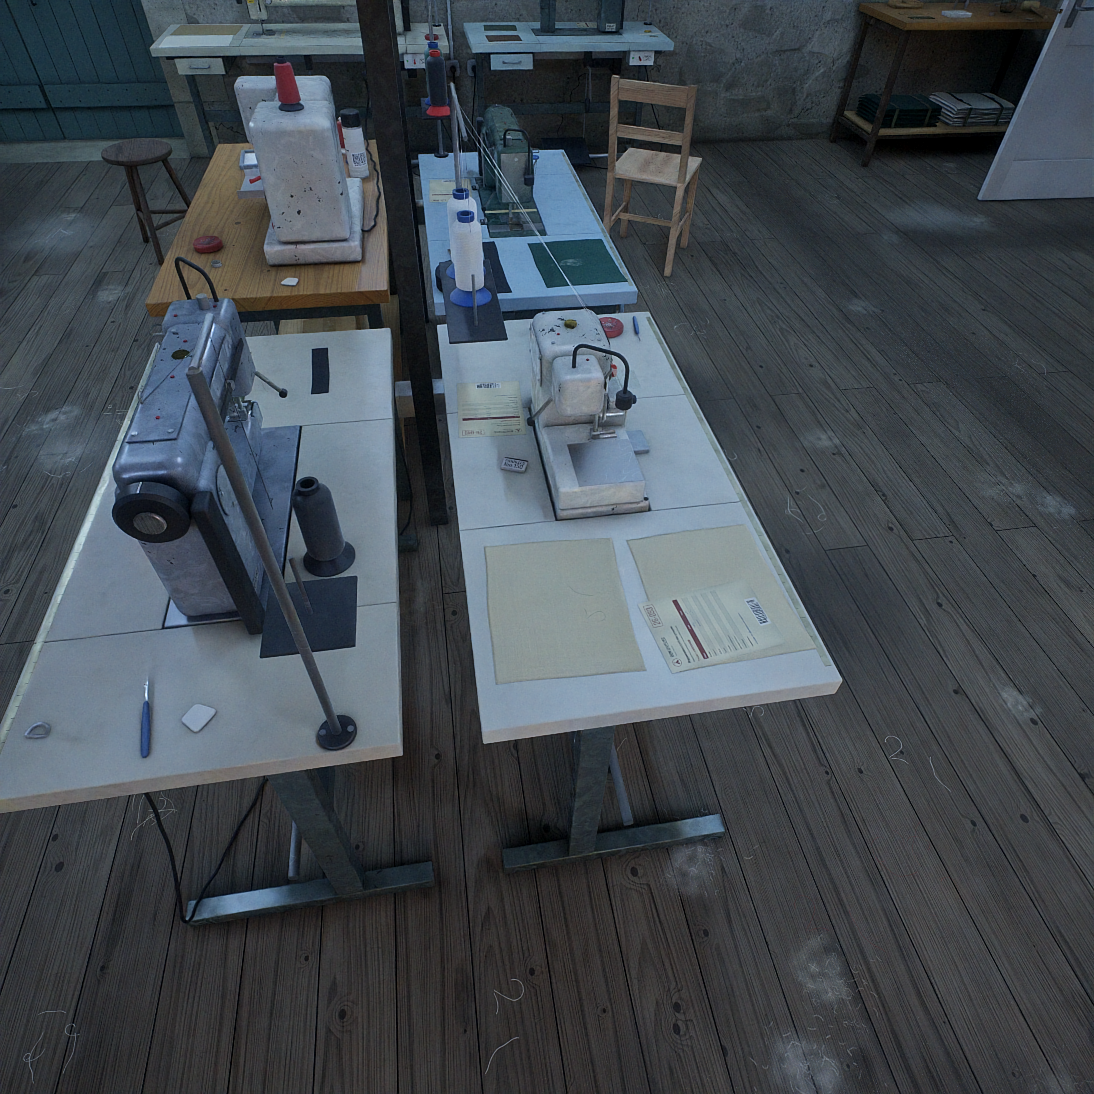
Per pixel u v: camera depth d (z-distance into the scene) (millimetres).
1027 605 2235
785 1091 1371
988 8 4747
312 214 1899
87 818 1701
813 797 1782
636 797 1770
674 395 1669
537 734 1087
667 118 5114
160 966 1491
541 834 1701
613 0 4172
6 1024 1414
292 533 1325
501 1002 1461
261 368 1702
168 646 1143
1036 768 1851
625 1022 1442
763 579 1273
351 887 1539
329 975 1487
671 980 1496
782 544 2395
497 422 1576
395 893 1601
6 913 1553
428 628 2116
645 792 1780
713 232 4149
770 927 1572
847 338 3347
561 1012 1451
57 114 4816
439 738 1869
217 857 1646
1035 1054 1422
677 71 4908
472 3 4443
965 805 1777
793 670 1141
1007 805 1780
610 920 1574
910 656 2088
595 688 1108
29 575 2220
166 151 3457
